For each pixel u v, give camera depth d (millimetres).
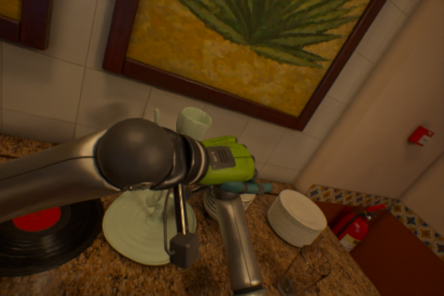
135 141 202
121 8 589
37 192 221
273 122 937
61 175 212
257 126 975
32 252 474
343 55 853
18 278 429
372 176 1266
